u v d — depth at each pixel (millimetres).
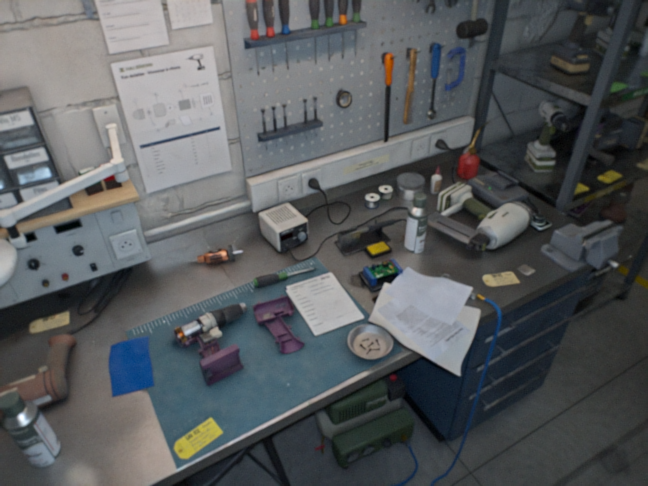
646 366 2279
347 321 1338
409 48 1646
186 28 1281
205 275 1512
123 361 1254
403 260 1550
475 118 2004
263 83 1472
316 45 1472
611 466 1910
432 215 1663
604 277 2458
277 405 1142
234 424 1105
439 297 1401
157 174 1449
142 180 1443
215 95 1409
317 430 2055
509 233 1549
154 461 1043
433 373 1835
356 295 1430
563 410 2106
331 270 1519
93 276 1394
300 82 1511
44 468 1036
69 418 1129
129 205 1334
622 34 1402
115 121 1302
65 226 1273
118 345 1294
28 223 1183
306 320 1344
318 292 1431
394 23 1567
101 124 1288
